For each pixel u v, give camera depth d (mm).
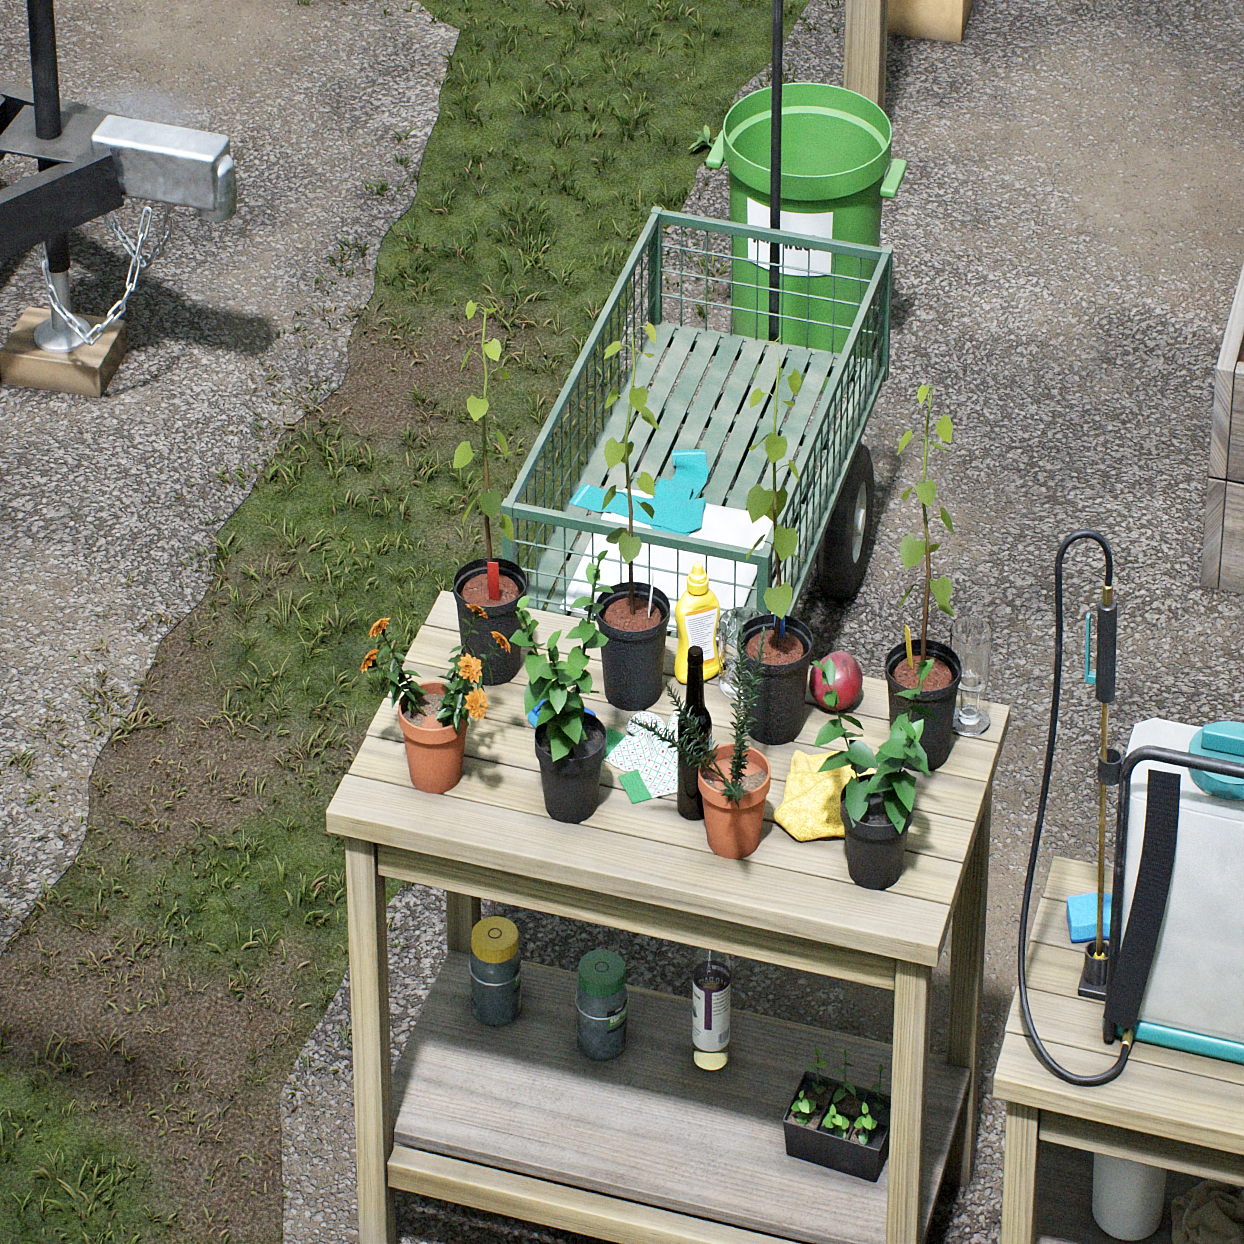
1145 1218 5945
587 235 8780
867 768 5637
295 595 7657
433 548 7788
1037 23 9605
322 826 7077
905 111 9241
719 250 8720
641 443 7410
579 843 5739
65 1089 6514
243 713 7330
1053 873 6026
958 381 8284
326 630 7563
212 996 6703
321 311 8510
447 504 7912
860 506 7663
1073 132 9161
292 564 7742
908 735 5534
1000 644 7524
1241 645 7523
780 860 5708
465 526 7850
